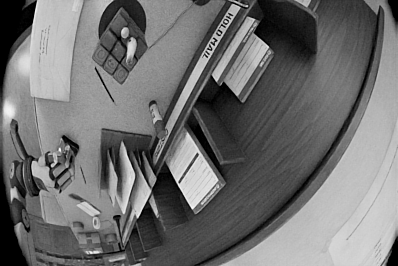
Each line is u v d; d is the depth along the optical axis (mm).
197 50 330
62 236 1184
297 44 262
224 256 310
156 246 557
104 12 151
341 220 158
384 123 83
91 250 525
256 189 316
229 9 269
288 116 278
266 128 314
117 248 1720
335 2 160
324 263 159
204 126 301
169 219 415
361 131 147
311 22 164
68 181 138
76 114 221
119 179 384
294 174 256
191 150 406
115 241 740
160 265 600
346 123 167
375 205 81
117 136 334
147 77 303
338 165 189
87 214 441
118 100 287
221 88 419
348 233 132
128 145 378
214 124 342
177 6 237
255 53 319
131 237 710
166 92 363
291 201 228
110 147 338
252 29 227
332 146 194
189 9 255
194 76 327
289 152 270
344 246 130
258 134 327
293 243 235
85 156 297
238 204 344
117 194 416
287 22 244
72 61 158
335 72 193
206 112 357
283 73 290
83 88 207
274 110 303
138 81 294
